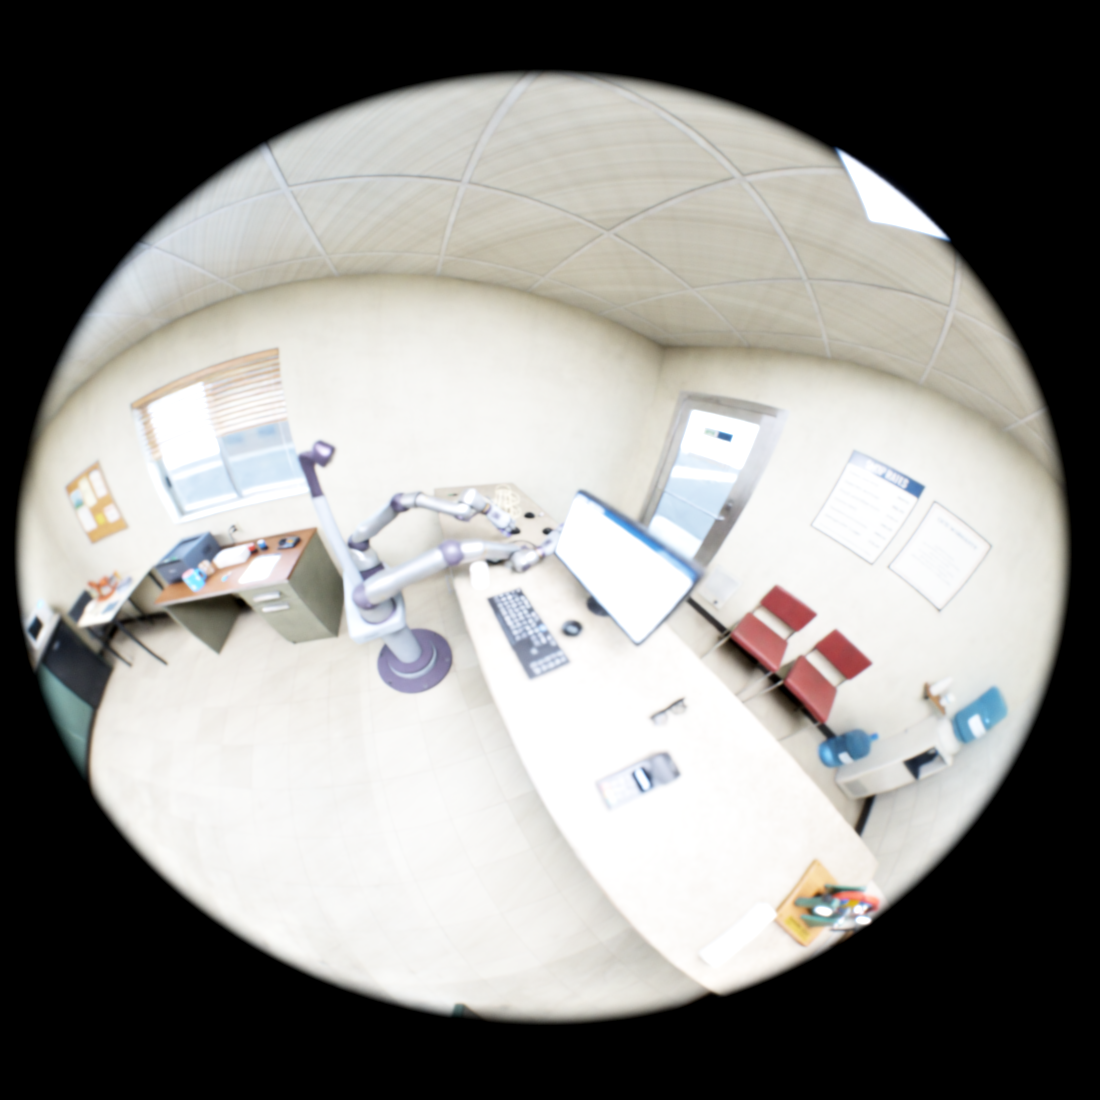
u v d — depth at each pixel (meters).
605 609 0.689
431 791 0.720
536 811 0.709
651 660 0.670
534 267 0.714
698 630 1.874
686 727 0.472
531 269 0.735
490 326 1.107
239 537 1.055
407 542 1.882
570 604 0.860
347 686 1.096
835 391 0.682
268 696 0.819
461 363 1.212
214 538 0.871
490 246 0.523
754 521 1.472
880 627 0.648
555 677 0.604
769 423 1.166
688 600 2.167
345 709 0.969
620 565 0.628
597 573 0.712
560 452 2.001
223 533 0.956
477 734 1.048
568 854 0.506
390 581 0.665
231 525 0.956
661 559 0.513
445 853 0.447
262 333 0.480
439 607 1.823
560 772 0.381
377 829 0.462
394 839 0.444
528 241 0.492
